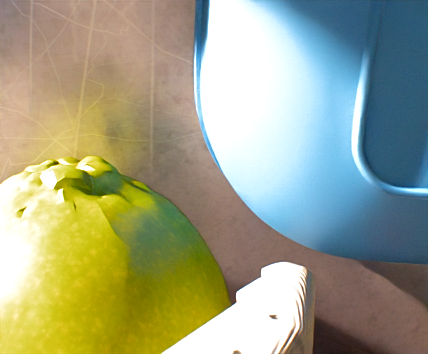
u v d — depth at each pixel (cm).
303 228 8.8
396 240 8.5
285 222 9.0
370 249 8.8
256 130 8.2
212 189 12.8
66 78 11.9
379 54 7.2
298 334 7.2
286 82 7.7
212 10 8.9
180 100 12.0
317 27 7.3
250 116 8.3
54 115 12.2
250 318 7.5
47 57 11.7
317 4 7.2
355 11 7.1
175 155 12.5
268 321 7.4
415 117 7.5
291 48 7.5
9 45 11.6
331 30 7.2
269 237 13.2
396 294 13.7
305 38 7.4
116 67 11.8
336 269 13.5
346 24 7.2
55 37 11.6
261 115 8.1
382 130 7.6
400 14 7.1
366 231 8.4
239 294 8.3
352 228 8.4
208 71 9.4
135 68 11.8
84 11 11.4
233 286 13.7
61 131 12.3
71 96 12.0
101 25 11.5
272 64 7.8
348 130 7.6
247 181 8.9
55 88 11.9
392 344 14.2
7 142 12.4
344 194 8.0
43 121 12.2
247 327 7.3
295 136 7.9
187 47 11.6
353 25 7.2
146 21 11.5
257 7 7.7
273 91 7.9
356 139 7.6
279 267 9.2
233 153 8.9
